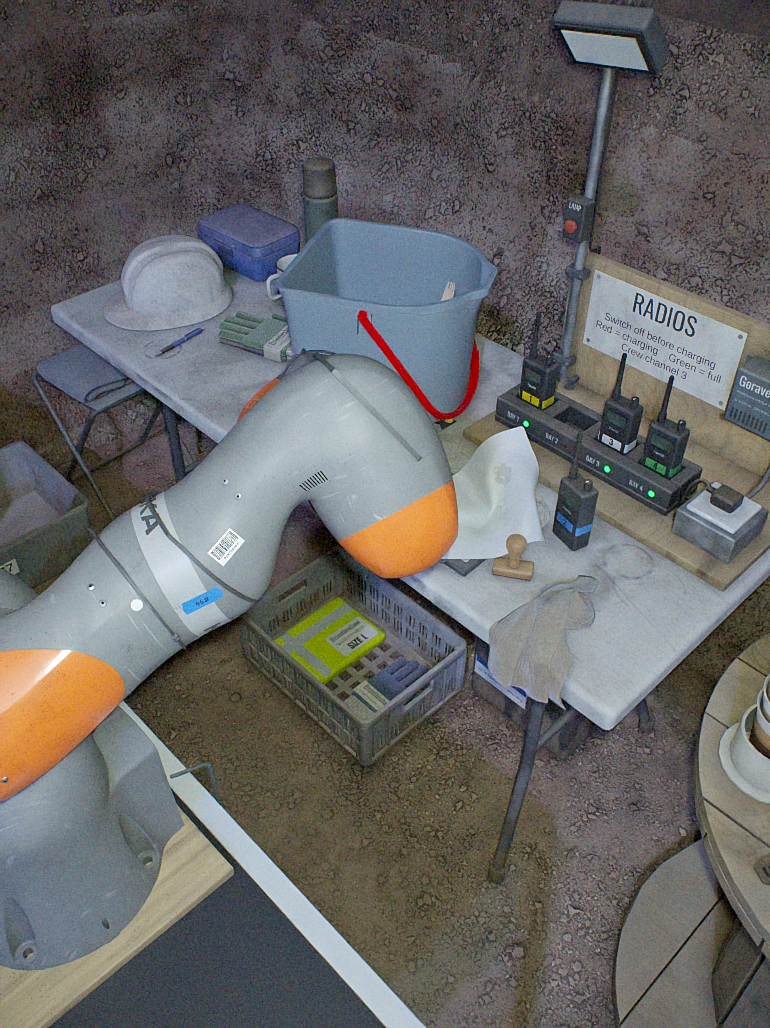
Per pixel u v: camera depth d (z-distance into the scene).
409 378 1.619
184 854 1.113
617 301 1.650
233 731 2.113
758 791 1.210
